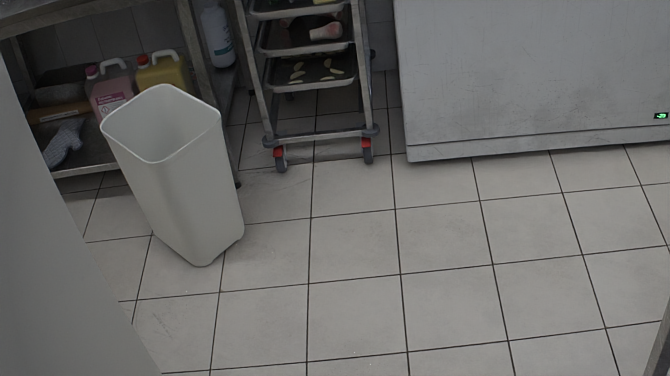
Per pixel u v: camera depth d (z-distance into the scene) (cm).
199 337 205.1
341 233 235.1
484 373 196.6
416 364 198.9
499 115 244.2
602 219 238.3
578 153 262.6
